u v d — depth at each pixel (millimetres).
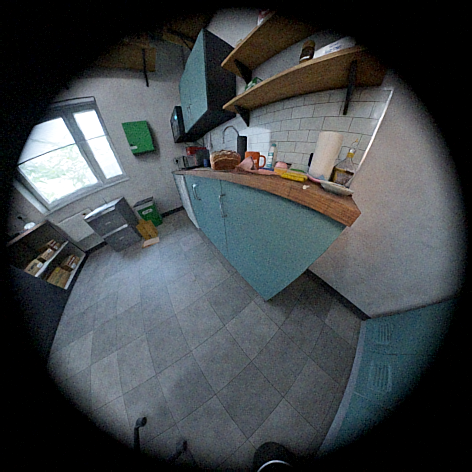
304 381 312
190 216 1559
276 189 228
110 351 323
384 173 211
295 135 437
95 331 373
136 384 242
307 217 213
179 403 229
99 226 782
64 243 605
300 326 584
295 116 364
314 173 364
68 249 682
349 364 306
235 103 426
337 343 433
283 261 356
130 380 246
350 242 481
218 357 460
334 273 653
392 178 192
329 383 264
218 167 421
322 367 348
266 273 499
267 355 465
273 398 269
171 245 1248
